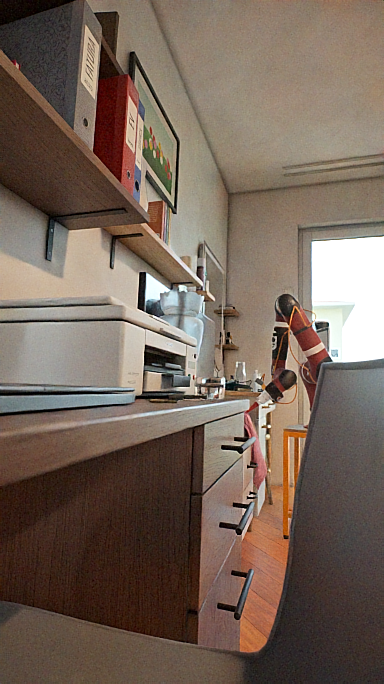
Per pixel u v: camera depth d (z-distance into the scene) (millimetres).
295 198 3394
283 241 3373
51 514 642
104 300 630
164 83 1987
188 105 2388
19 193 962
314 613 324
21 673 408
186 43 2031
